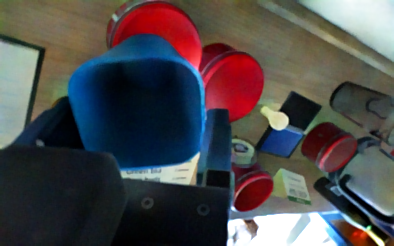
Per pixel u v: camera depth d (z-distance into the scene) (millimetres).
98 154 64
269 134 517
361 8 249
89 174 59
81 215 52
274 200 702
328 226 962
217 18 360
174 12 266
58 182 57
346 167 693
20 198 54
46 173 59
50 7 278
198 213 75
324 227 974
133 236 70
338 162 590
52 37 293
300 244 1055
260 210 700
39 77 307
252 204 536
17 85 293
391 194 606
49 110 124
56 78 318
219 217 74
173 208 76
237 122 484
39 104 326
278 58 442
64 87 327
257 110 458
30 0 268
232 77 341
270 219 1283
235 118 383
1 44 267
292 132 547
